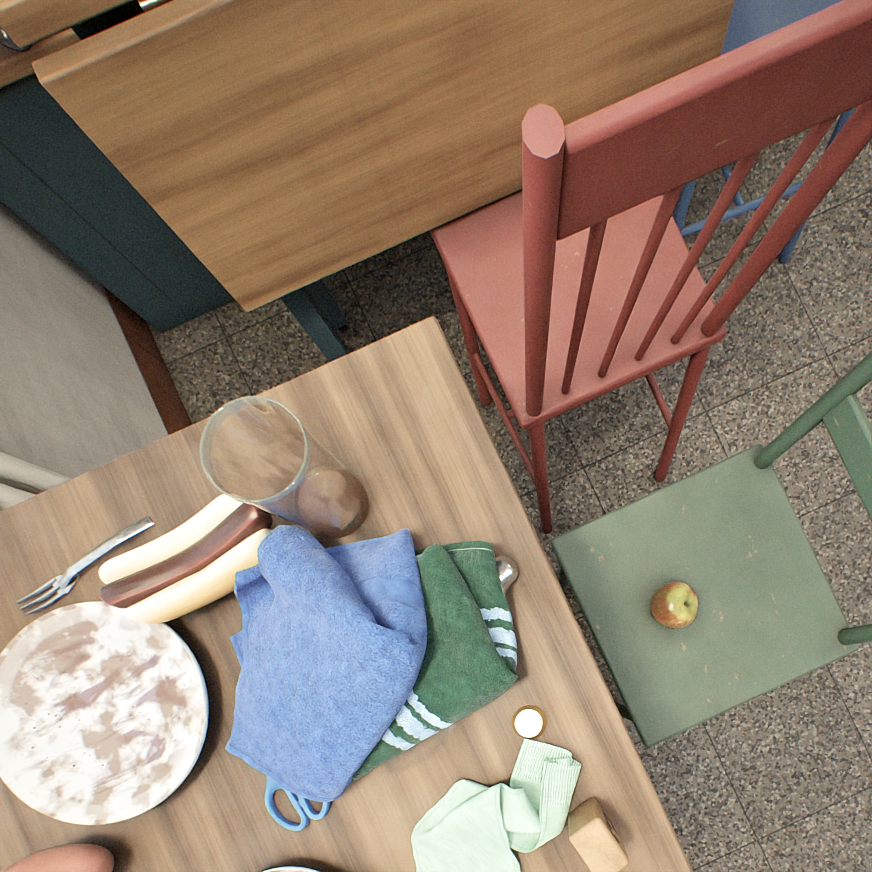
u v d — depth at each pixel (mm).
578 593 648
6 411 660
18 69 672
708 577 648
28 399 705
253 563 318
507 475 354
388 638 270
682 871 346
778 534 650
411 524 353
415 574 311
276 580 291
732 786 1092
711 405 1115
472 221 661
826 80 293
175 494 353
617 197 311
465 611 311
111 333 973
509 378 655
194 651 350
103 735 341
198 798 347
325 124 496
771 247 483
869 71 302
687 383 761
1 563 352
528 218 297
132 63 402
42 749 337
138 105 426
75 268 954
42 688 339
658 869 346
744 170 347
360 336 1119
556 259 659
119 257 942
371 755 327
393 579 303
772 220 1126
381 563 310
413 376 356
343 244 619
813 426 552
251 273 603
